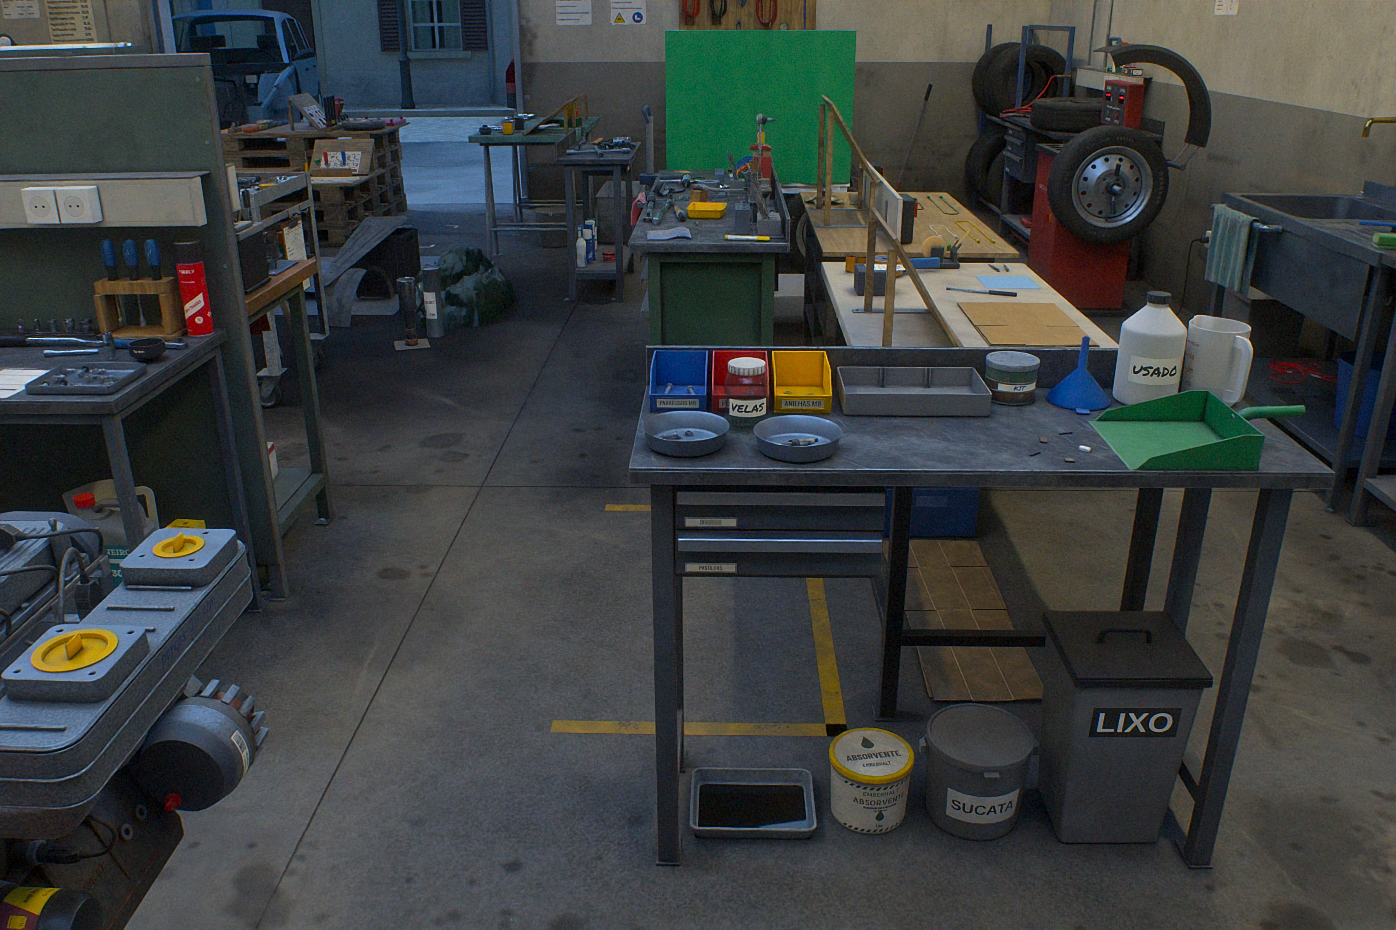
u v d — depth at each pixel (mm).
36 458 3035
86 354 2650
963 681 2779
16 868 1142
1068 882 2140
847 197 4955
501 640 2988
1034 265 6392
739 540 1895
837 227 4265
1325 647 2927
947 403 2028
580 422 4571
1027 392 2088
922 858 2208
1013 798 2226
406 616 3107
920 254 3826
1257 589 1938
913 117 9290
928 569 3339
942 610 3110
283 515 3330
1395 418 3766
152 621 1055
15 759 873
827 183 4216
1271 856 2195
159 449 3015
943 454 1867
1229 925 2028
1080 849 2226
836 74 5175
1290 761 2478
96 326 2889
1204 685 2060
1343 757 2488
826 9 8993
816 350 2179
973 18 8987
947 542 3508
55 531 1199
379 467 4127
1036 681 2775
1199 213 6101
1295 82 5029
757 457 1857
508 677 2822
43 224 2691
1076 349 2165
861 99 9248
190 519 2939
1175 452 1788
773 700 2725
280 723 2634
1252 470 1796
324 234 8388
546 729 2616
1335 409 3920
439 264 6238
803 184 5375
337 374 5191
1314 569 3342
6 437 3014
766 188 3976
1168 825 2288
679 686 2388
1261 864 2175
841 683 2793
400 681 2804
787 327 5930
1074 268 6082
